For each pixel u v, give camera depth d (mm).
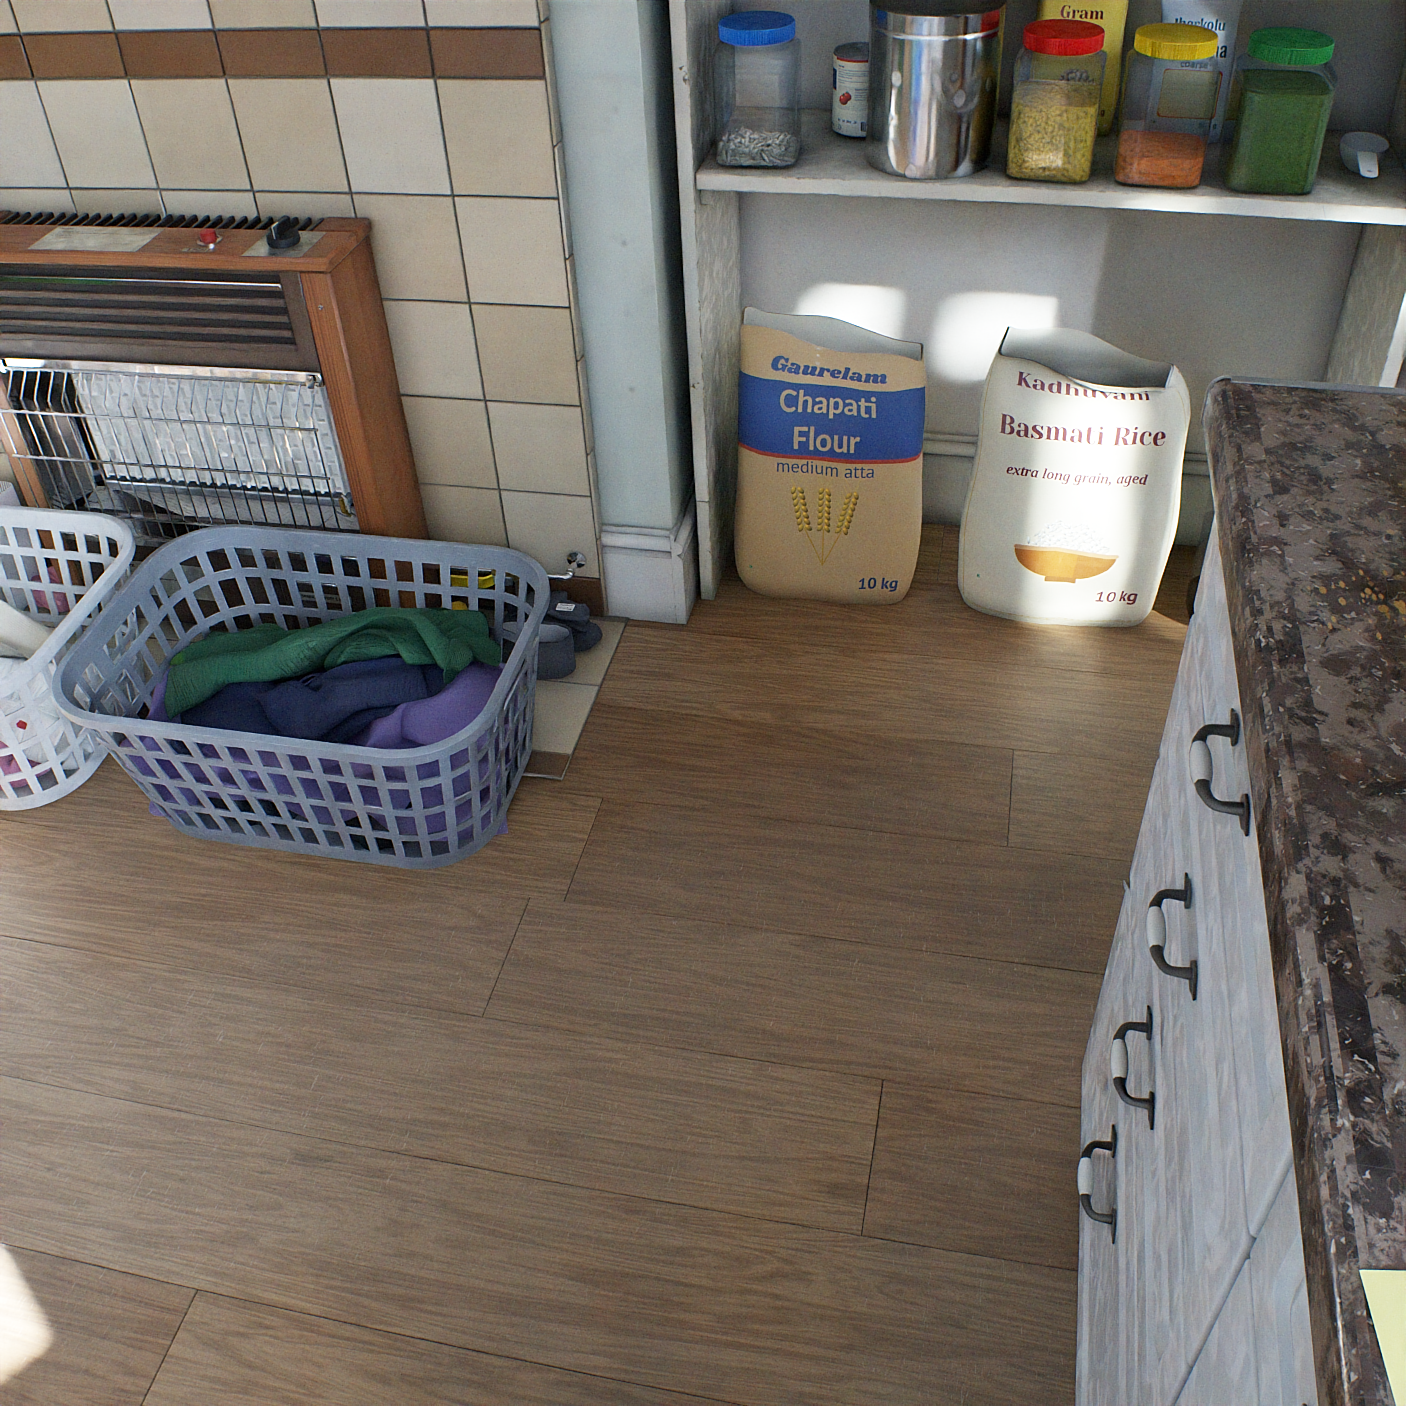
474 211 1785
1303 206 1642
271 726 1809
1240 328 2053
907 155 1719
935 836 1813
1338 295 1987
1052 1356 1286
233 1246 1406
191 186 1845
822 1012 1605
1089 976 1627
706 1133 1489
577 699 2048
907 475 2046
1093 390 1894
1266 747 617
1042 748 1933
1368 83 1793
